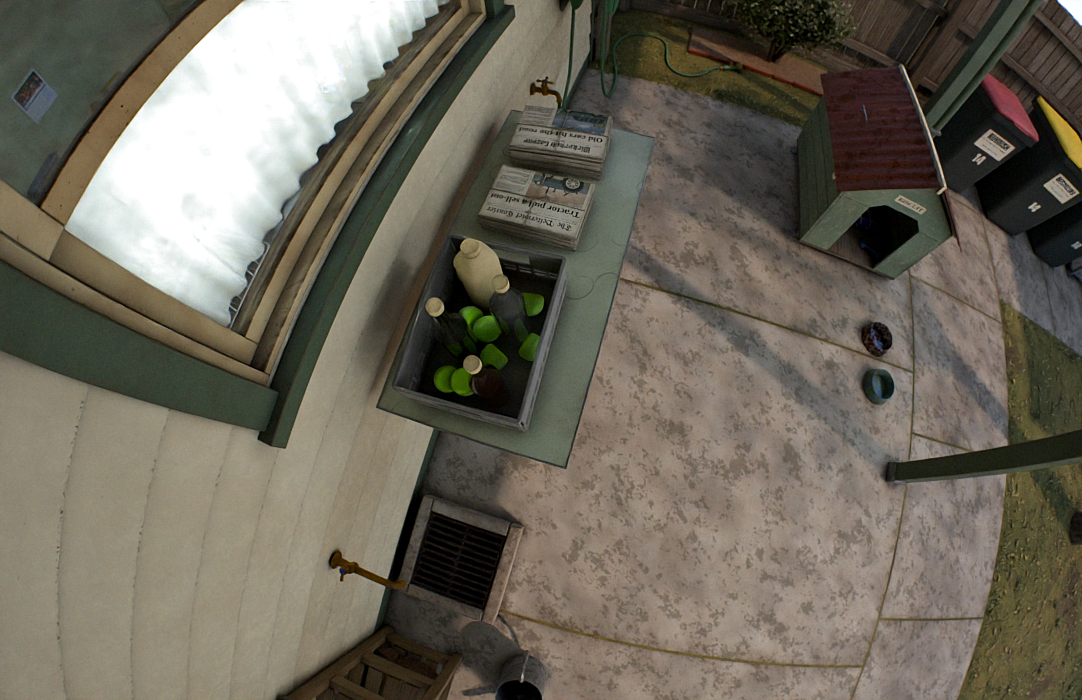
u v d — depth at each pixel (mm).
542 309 1084
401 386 911
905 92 1368
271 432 659
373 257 914
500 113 1342
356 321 913
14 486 180
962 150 1811
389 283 1028
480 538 1526
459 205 1301
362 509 1163
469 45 957
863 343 1840
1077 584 1268
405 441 1391
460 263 894
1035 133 1300
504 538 1526
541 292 1098
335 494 974
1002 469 950
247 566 644
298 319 722
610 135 1233
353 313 895
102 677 250
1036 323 1871
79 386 280
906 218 1801
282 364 697
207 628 523
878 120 1427
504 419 847
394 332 1133
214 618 545
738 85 2376
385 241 941
